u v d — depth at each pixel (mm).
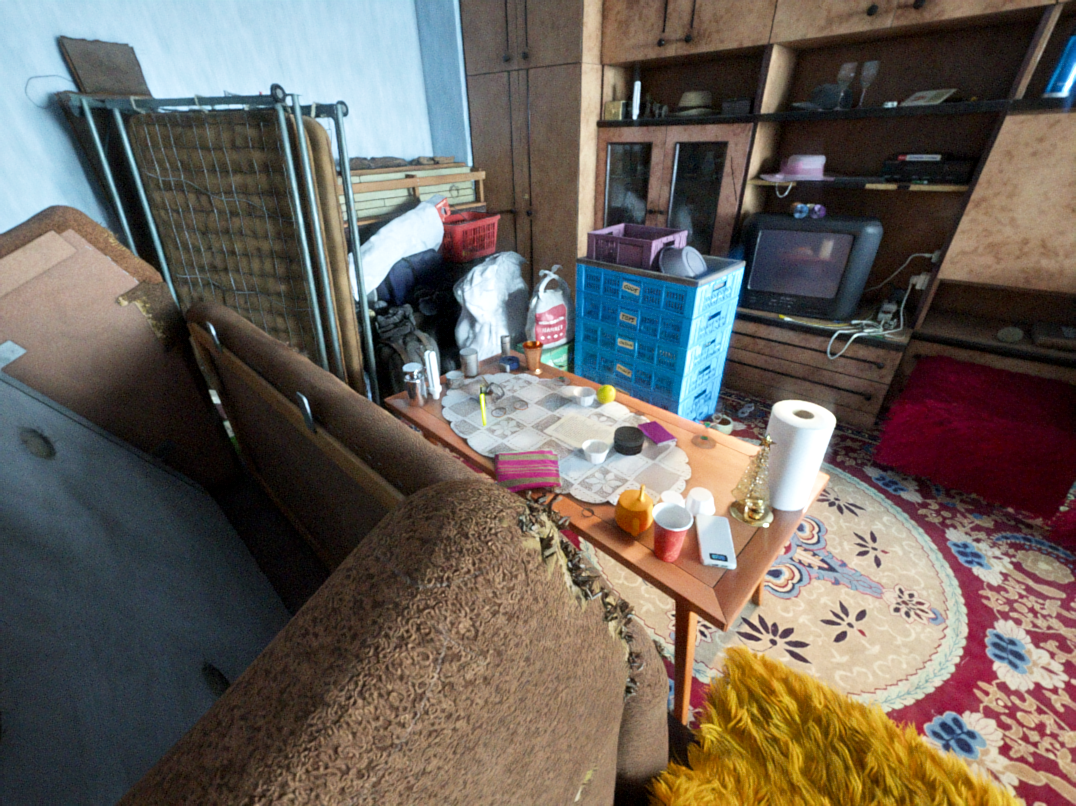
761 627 1404
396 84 3096
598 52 2592
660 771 503
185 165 1767
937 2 1768
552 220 3026
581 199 2879
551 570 196
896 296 2524
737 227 2515
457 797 180
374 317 2399
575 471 1254
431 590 165
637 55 2487
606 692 279
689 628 1053
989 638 1372
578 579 244
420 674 157
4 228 2048
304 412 708
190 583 796
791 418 1038
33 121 2019
